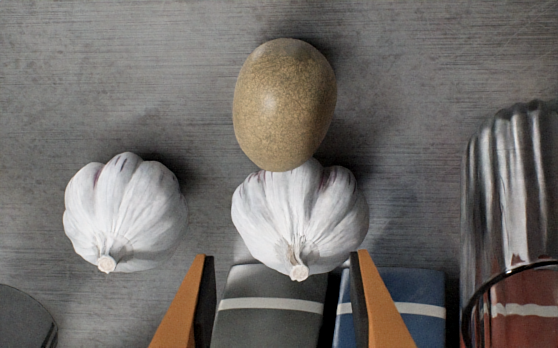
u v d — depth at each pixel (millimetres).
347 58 364
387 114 378
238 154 403
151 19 366
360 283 203
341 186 371
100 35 375
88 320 490
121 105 396
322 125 342
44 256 463
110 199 381
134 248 386
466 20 346
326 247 372
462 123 376
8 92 400
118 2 364
